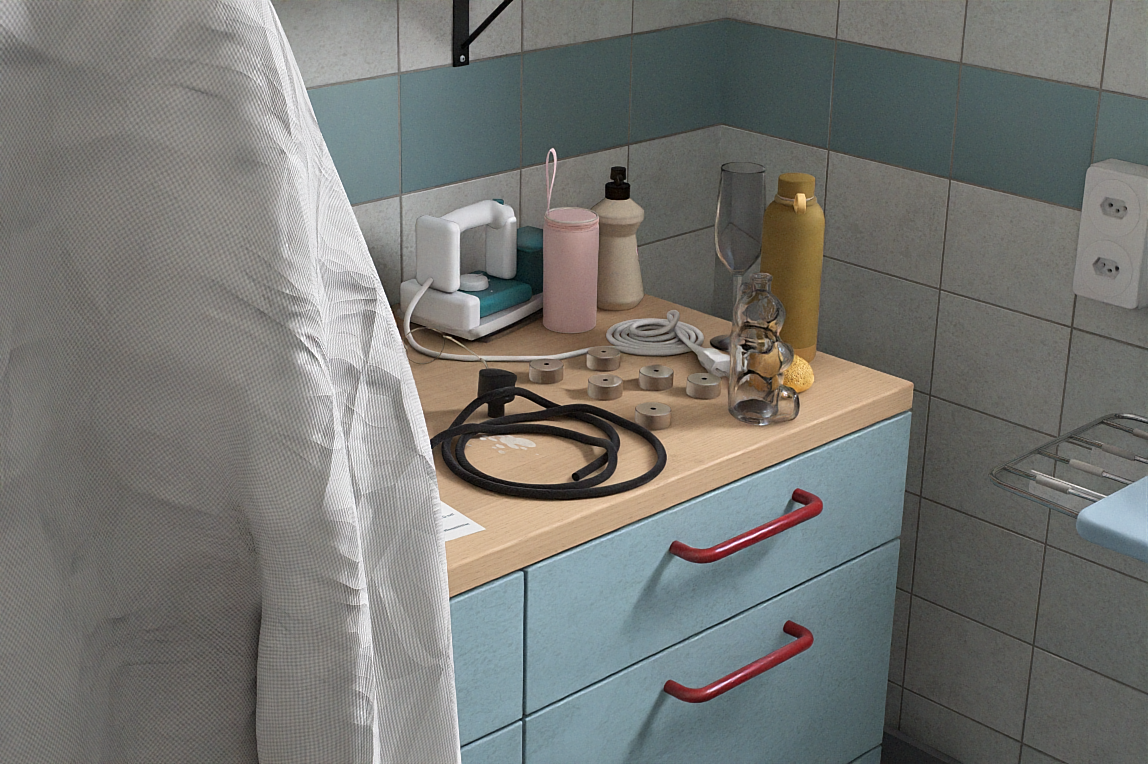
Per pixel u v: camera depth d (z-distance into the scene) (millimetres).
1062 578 2463
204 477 557
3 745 516
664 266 2700
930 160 2455
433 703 706
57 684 534
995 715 2599
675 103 2622
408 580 676
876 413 2096
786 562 2050
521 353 2198
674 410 2041
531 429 1967
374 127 2258
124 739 597
